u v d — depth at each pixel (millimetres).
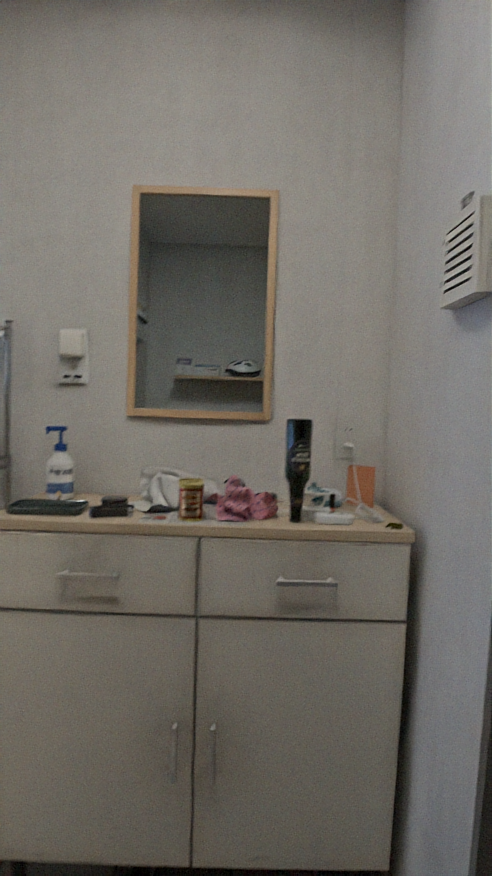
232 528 1176
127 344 1513
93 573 1171
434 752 1087
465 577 980
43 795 1204
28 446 1529
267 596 1178
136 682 1188
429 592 1157
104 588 1173
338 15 1457
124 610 1177
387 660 1190
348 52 1464
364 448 1539
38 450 1530
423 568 1199
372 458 1541
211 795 1208
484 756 858
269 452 1537
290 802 1211
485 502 913
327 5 1455
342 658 1189
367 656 1189
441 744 1054
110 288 1502
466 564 978
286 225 1495
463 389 1019
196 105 1470
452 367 1075
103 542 1166
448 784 1010
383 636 1186
